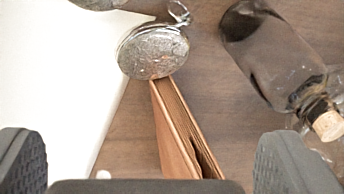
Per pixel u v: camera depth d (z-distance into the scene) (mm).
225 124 336
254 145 376
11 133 122
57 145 279
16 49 217
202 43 263
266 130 365
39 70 231
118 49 228
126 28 233
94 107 267
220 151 362
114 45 238
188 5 238
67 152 288
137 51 228
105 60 244
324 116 194
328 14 288
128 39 222
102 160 310
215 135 341
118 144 303
